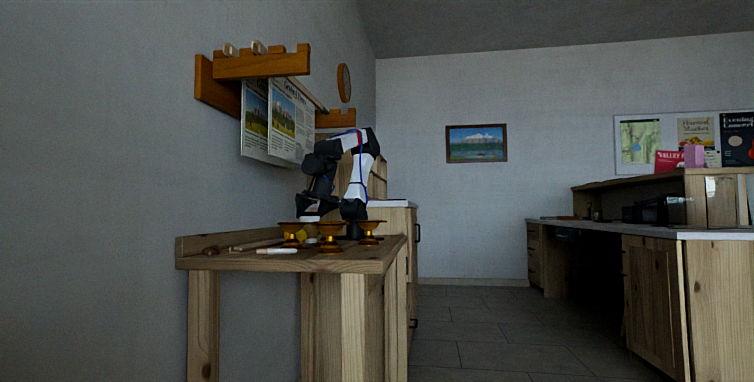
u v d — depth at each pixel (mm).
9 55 520
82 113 624
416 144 4113
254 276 1225
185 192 884
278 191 1435
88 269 630
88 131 634
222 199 1043
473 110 4033
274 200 1396
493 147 3970
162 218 806
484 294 3502
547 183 3878
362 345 777
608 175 3790
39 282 552
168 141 828
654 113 3737
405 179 4113
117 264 688
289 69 931
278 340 1408
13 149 521
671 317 1562
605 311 2887
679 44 3748
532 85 3949
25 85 539
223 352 1034
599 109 3833
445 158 4056
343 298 788
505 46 3915
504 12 3241
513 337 2310
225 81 1028
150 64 778
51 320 569
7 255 512
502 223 3930
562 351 2077
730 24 3522
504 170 3953
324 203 1233
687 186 2147
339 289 1707
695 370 1470
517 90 3971
